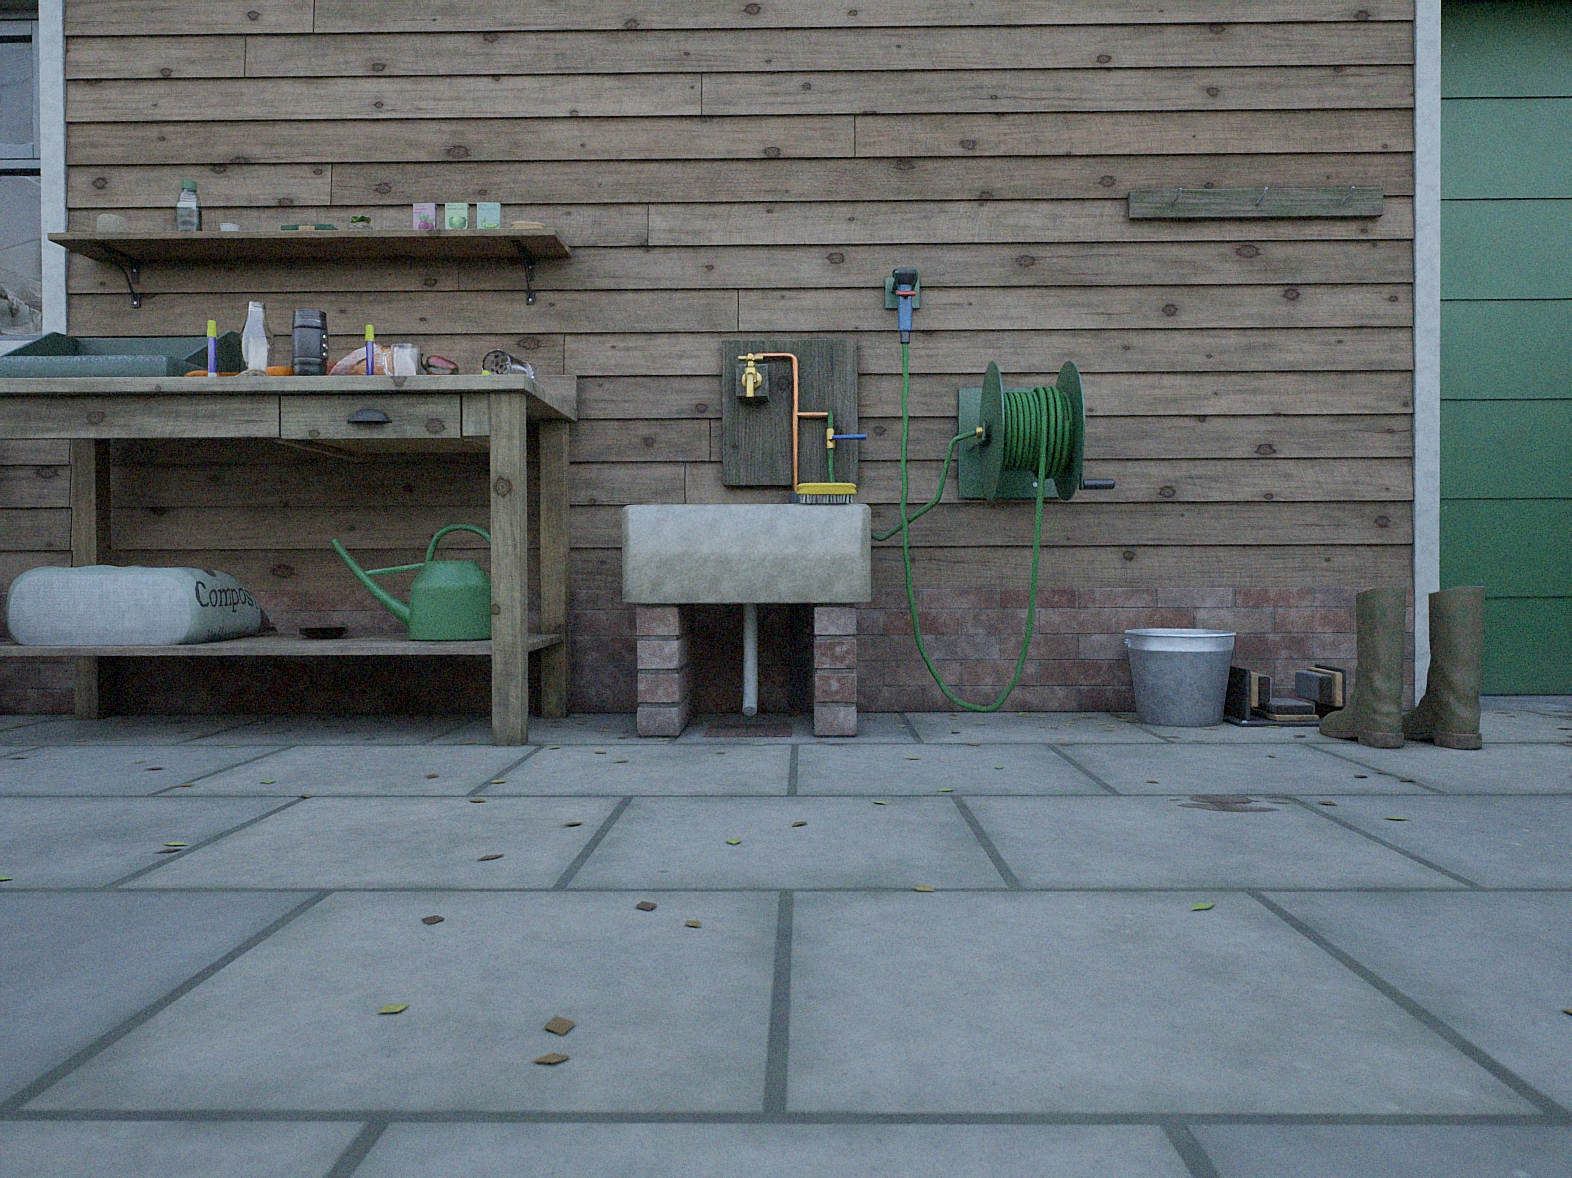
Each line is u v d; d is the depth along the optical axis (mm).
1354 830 1762
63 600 2728
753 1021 1026
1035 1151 796
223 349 2990
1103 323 3200
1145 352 3202
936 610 3211
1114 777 2210
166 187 3240
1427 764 2340
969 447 3146
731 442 3192
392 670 3237
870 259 3213
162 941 1255
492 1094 885
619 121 3222
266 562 3251
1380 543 3194
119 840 1727
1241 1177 760
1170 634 2882
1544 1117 843
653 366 3221
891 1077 912
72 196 3242
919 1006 1059
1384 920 1311
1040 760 2409
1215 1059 943
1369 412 3191
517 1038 991
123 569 2739
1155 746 2590
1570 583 3565
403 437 2643
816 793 2065
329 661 3239
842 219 3212
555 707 3124
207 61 3233
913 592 3211
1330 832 1745
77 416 2656
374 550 3249
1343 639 3194
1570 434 3551
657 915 1341
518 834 1756
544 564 3120
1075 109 3193
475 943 1243
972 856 1611
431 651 2639
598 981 1127
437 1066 936
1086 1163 780
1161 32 3195
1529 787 2093
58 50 3228
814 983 1119
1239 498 3199
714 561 2722
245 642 2804
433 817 1879
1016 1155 791
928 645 3212
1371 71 3187
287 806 1976
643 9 3213
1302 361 3193
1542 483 3554
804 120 3214
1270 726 2890
